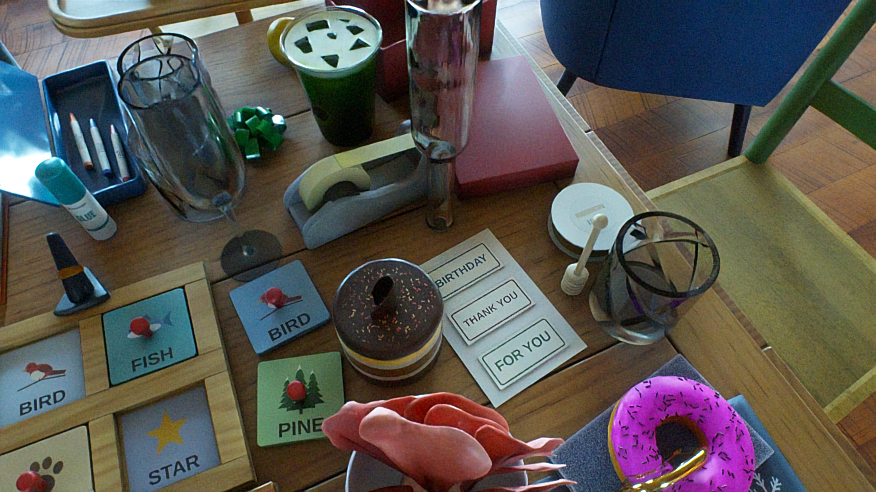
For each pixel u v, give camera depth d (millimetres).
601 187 556
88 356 472
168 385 459
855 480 431
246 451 432
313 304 504
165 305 497
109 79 667
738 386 471
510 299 512
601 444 438
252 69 680
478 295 516
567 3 1325
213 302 508
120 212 567
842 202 1522
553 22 1428
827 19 1154
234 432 439
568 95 1740
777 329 822
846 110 838
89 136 618
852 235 1464
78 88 659
